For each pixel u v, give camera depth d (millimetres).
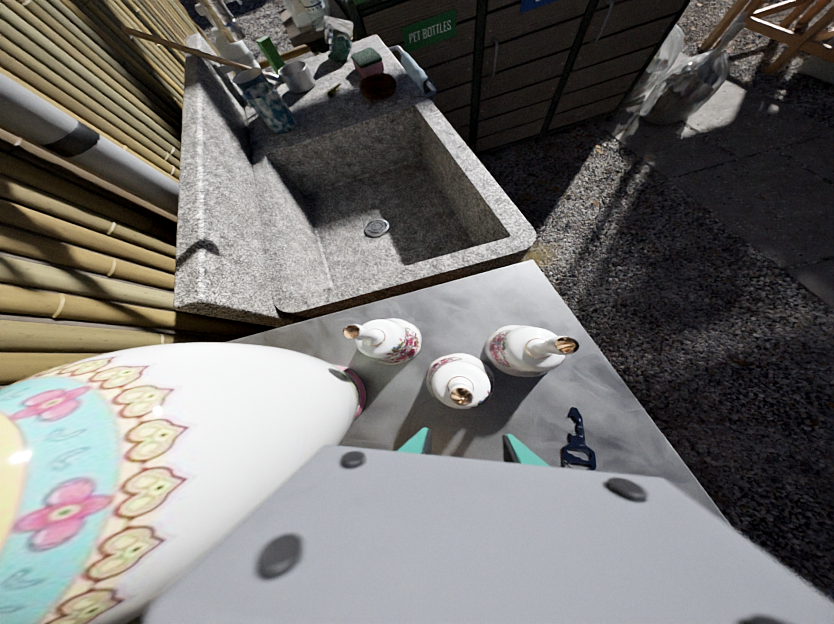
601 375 254
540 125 1363
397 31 847
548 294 295
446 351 291
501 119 1270
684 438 859
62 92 378
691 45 1578
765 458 807
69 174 340
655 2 941
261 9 3135
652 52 1126
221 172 462
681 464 217
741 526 755
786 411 849
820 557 710
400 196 685
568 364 263
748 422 844
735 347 930
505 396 262
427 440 108
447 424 261
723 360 920
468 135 1316
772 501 765
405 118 604
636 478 54
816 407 827
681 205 1181
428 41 891
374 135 627
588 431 238
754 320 960
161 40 551
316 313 451
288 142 609
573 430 240
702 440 846
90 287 307
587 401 247
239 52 645
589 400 247
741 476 802
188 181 399
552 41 985
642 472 220
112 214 372
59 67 393
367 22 808
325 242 669
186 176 406
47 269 278
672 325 992
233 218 434
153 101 567
